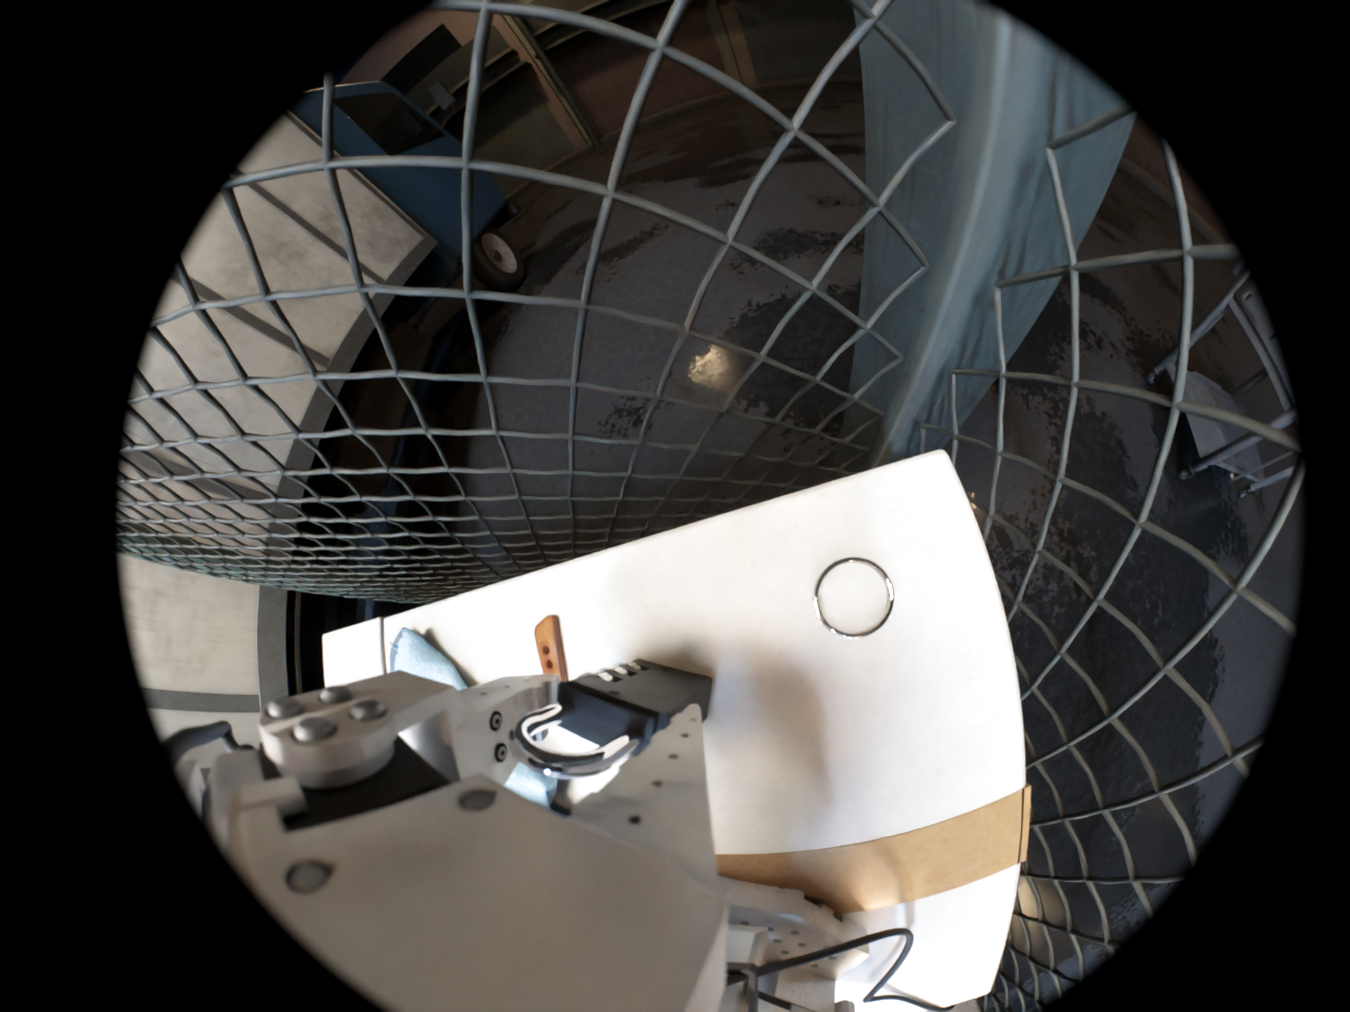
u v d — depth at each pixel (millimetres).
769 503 123
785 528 118
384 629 202
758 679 107
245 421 234
